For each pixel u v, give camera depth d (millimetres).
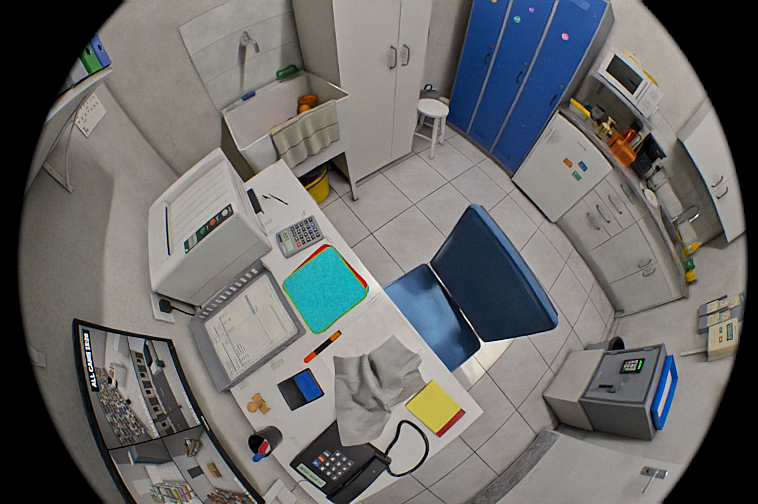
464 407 514
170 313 441
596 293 1382
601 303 1348
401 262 1452
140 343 237
